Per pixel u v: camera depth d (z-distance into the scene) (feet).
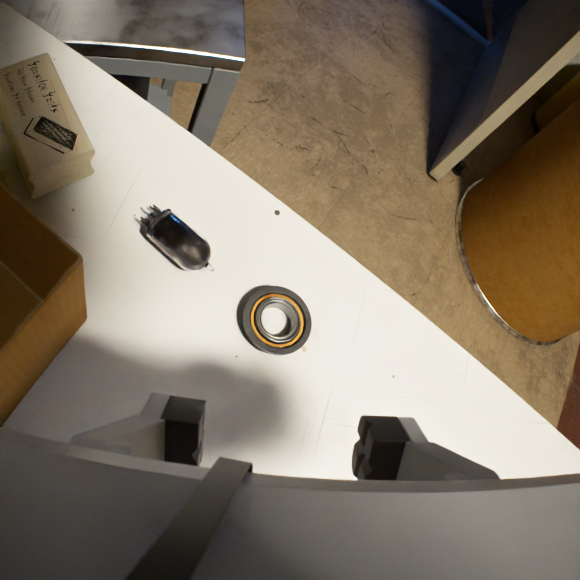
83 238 0.748
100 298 0.726
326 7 5.210
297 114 4.369
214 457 0.702
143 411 0.373
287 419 0.762
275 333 0.808
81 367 0.679
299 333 0.800
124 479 0.233
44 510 0.192
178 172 0.851
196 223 0.828
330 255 0.898
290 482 0.257
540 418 0.946
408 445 0.375
